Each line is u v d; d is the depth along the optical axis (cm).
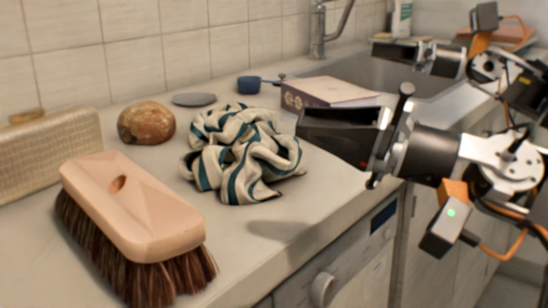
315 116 49.1
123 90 106.4
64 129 67.1
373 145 46.5
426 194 98.8
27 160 63.2
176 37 114.9
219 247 53.9
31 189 64.7
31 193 65.2
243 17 131.6
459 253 133.8
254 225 58.3
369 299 91.0
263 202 63.8
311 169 73.6
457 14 183.9
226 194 62.4
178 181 69.7
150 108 82.7
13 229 57.4
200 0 118.2
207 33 122.5
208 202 63.7
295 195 65.6
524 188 42.8
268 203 63.5
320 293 68.8
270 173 66.6
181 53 117.2
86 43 97.1
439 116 98.1
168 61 114.6
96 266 50.6
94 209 48.6
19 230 57.1
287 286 64.5
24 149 62.7
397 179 76.6
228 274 49.3
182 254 45.4
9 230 57.1
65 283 47.9
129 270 44.8
